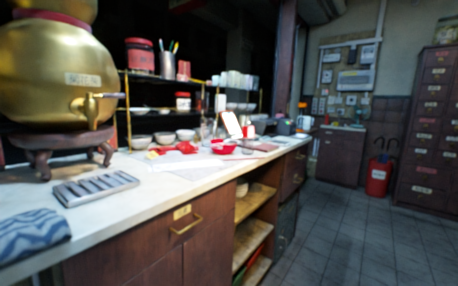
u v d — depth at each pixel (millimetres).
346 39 2705
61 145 544
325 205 2274
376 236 1761
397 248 1620
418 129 2100
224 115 1230
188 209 588
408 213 2165
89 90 548
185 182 594
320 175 2913
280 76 2287
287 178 1273
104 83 583
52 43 490
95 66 559
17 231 290
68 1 529
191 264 635
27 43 470
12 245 277
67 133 561
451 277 1359
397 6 2370
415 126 2112
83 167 690
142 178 613
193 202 601
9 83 466
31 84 474
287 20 2162
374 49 2482
